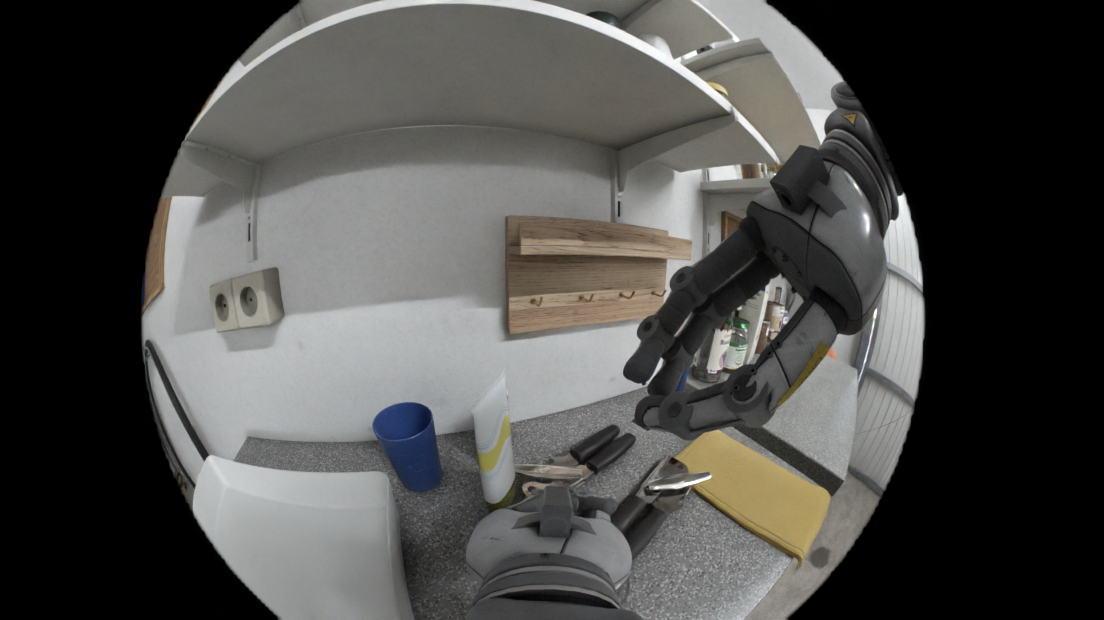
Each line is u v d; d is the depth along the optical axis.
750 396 0.066
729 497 0.203
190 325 0.134
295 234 0.223
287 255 0.225
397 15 0.055
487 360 0.367
